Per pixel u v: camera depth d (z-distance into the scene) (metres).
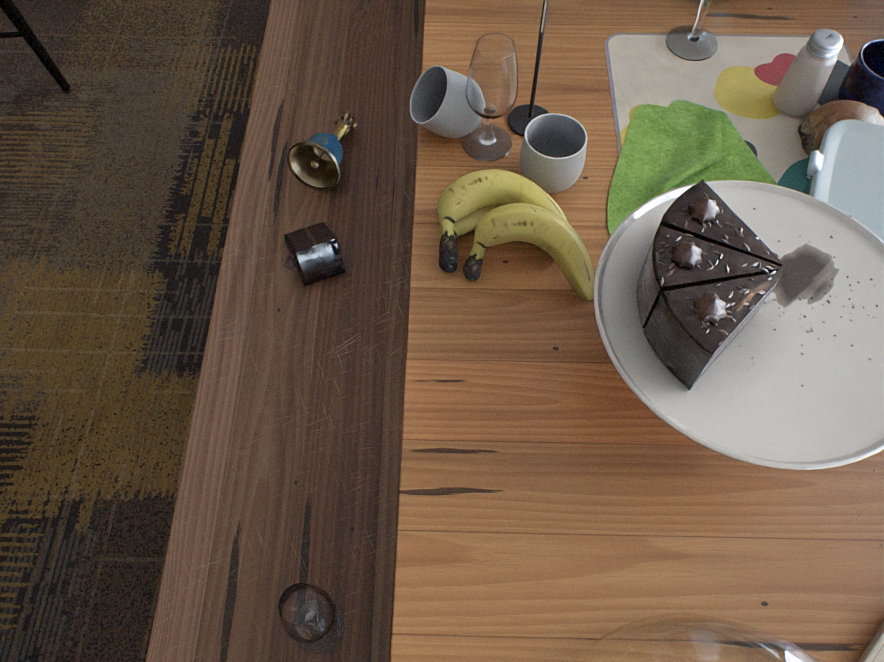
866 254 0.750
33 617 1.372
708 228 0.674
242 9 2.249
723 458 0.752
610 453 0.755
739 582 0.691
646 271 0.688
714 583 0.691
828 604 0.681
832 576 0.694
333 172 1.299
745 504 0.728
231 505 1.022
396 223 1.269
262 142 1.364
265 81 1.445
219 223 1.836
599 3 1.115
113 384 1.613
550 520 0.720
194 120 2.014
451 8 1.108
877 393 0.672
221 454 1.059
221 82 2.089
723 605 0.681
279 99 1.420
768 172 0.942
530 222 0.802
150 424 1.566
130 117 2.019
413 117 0.938
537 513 0.724
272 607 0.954
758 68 1.042
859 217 0.788
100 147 1.963
